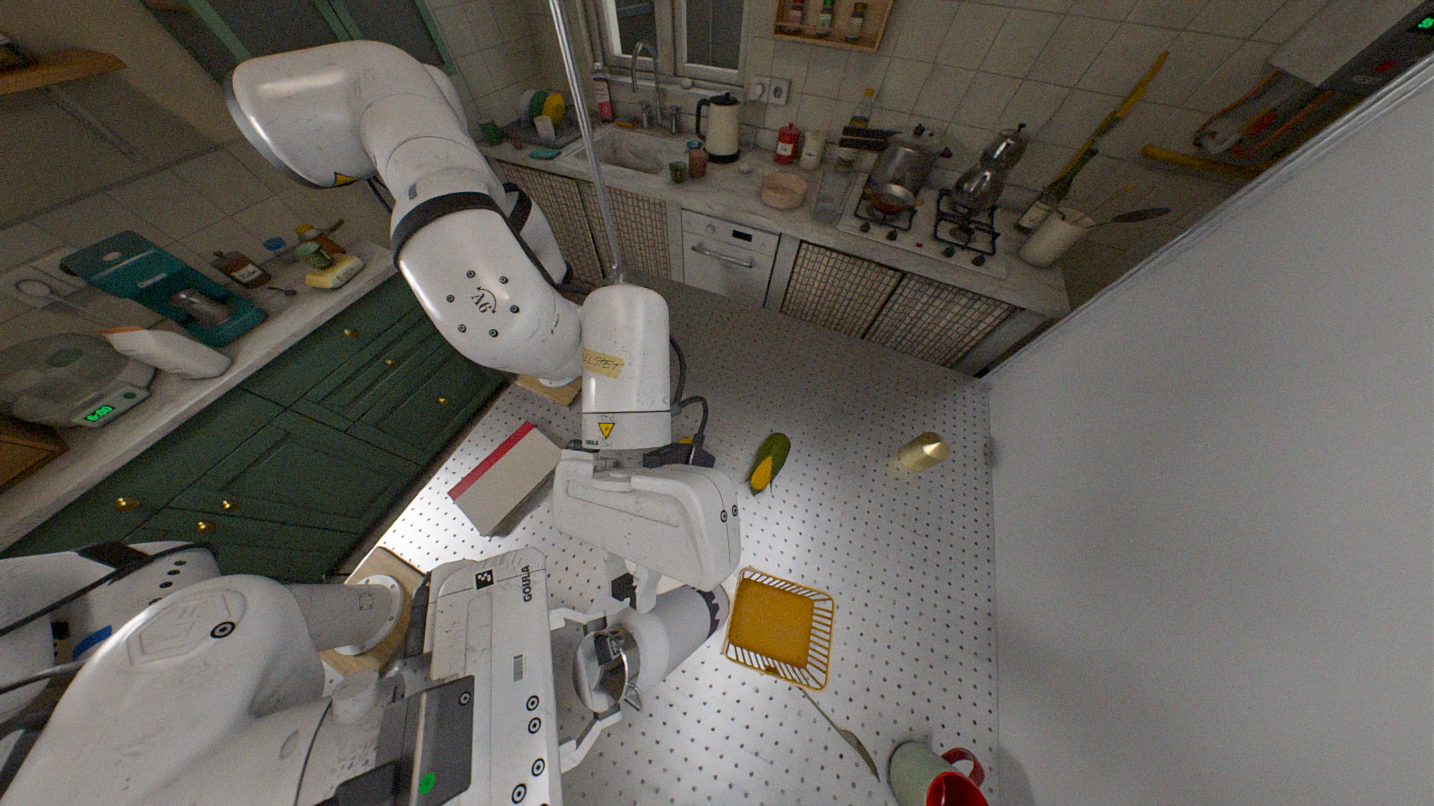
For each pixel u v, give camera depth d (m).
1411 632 0.224
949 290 1.149
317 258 0.951
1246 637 0.298
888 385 0.841
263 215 1.038
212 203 0.938
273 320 0.935
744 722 0.497
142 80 0.768
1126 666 0.375
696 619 0.323
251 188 0.993
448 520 0.653
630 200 1.476
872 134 1.144
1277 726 0.263
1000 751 0.474
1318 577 0.271
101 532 0.731
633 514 0.245
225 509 0.902
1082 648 0.426
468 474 0.681
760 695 0.515
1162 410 0.436
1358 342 0.293
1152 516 0.405
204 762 0.136
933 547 0.635
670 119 1.556
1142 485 0.429
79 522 0.698
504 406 0.798
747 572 0.612
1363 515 0.260
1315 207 0.351
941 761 0.425
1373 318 0.289
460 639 0.209
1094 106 0.979
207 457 0.852
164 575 0.333
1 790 0.135
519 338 0.196
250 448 0.927
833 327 1.504
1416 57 0.577
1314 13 0.710
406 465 1.423
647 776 0.463
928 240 1.124
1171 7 0.791
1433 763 0.202
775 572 0.612
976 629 0.561
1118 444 0.478
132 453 0.723
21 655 0.244
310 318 0.939
